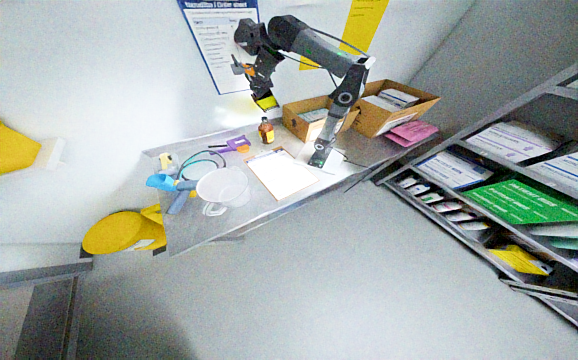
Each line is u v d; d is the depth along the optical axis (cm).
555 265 106.2
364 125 84.2
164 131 68.2
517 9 76.5
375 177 170.3
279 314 96.3
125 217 95.0
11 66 36.7
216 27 45.6
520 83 86.6
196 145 79.2
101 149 62.6
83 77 43.4
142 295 100.9
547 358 86.6
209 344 87.5
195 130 74.9
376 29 71.8
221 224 53.2
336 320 95.0
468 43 93.9
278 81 72.3
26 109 43.8
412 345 88.8
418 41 91.4
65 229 93.7
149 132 65.5
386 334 91.5
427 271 112.9
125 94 50.9
